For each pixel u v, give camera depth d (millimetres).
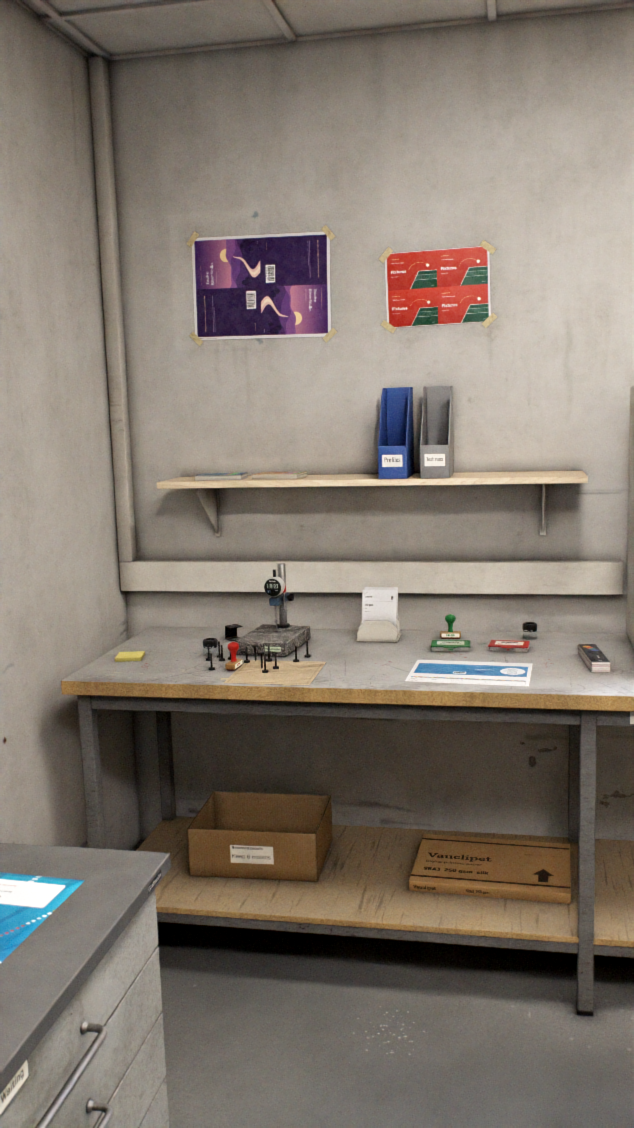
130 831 3453
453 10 2851
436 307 3061
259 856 2924
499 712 2522
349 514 3218
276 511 3263
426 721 3276
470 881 2823
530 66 2907
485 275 3020
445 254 3033
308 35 3010
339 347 3140
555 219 2958
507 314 3027
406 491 3170
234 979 2814
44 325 2828
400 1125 2226
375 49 2982
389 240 3060
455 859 2962
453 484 2910
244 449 3251
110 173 3157
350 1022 2602
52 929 1443
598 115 2892
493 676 2622
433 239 3035
